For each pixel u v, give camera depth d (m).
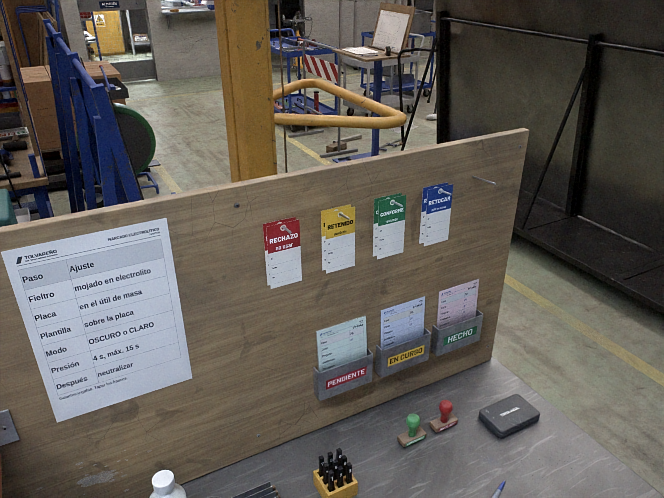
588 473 1.052
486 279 1.200
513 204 1.139
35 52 8.476
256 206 0.860
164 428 0.959
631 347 2.797
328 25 9.205
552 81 3.580
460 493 1.016
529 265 3.513
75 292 0.782
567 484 1.031
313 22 9.064
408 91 7.646
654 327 2.940
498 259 1.191
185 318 0.886
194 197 0.806
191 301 0.878
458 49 4.263
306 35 9.101
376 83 4.799
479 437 1.131
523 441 1.121
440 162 0.998
